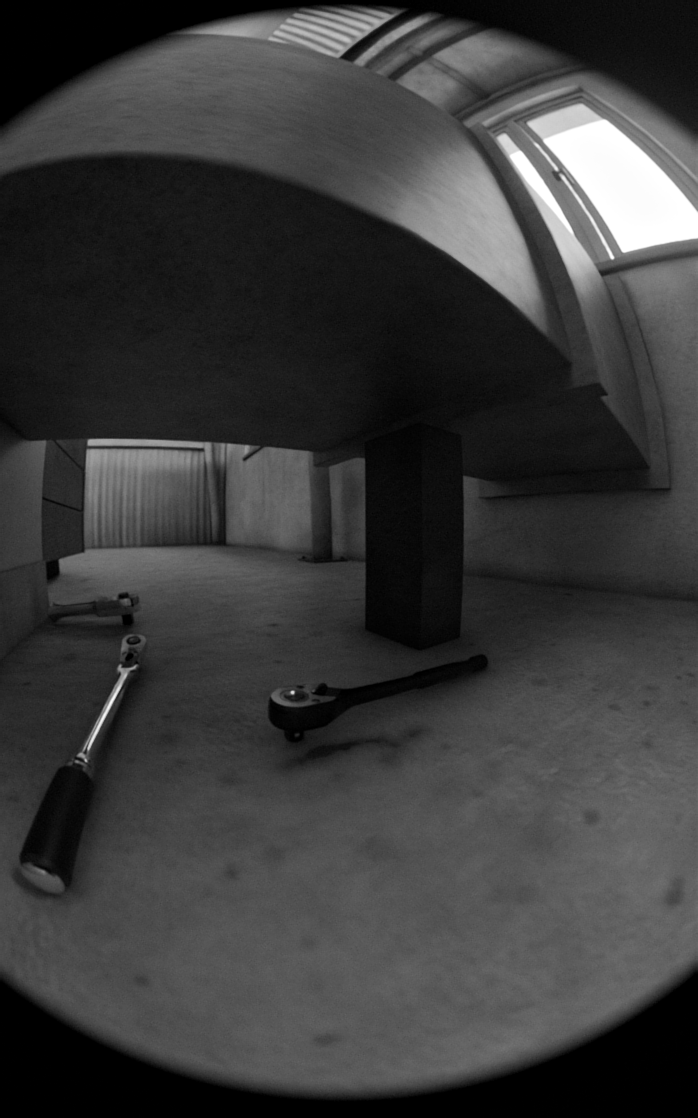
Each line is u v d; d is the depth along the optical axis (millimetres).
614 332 354
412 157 103
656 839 60
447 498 348
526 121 339
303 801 130
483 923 56
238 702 227
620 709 171
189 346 192
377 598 396
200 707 214
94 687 217
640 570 523
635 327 422
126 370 207
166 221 80
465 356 215
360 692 205
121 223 71
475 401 284
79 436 337
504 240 149
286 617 485
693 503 411
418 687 233
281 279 135
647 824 71
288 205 84
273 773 150
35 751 119
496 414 284
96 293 111
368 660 317
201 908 63
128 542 2995
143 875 70
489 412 281
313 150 71
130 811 103
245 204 80
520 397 243
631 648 274
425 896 74
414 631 344
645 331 420
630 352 451
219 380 255
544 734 167
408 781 143
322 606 560
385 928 61
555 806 106
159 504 3144
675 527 451
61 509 669
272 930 59
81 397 233
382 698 215
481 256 130
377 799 131
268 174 67
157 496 3136
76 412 262
